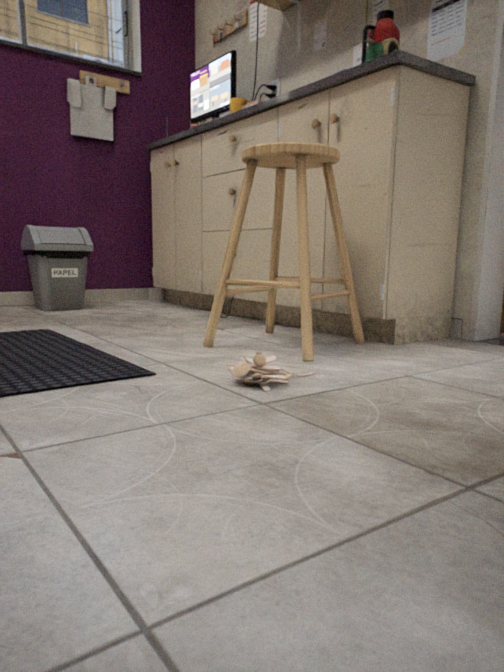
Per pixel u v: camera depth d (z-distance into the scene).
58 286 2.597
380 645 0.421
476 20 1.796
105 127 2.975
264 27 2.703
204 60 3.188
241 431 0.906
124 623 0.441
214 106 2.758
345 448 0.834
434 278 1.848
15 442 0.846
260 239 2.226
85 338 1.828
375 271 1.727
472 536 0.583
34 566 0.518
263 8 2.698
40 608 0.459
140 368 1.353
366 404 1.080
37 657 0.406
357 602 0.470
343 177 1.811
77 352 1.553
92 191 3.009
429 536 0.581
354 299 1.757
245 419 0.971
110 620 0.444
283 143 1.509
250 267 2.301
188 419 0.967
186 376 1.298
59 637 0.426
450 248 1.879
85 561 0.526
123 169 3.097
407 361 1.513
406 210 1.715
